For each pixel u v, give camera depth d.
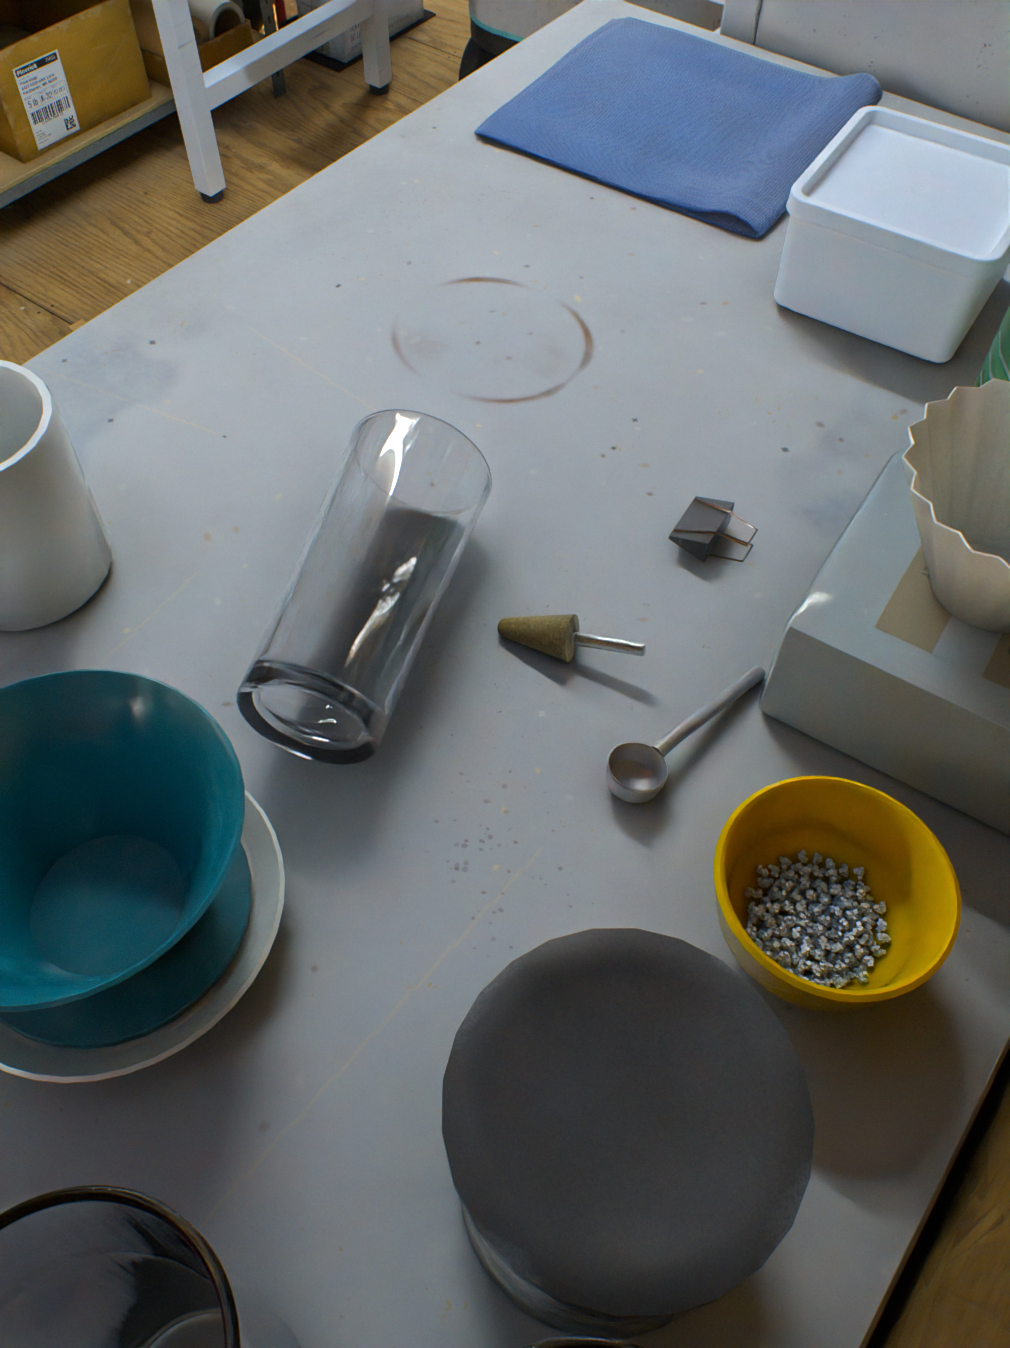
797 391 0.616
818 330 0.647
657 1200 0.289
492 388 0.615
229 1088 0.397
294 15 2.755
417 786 0.469
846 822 0.425
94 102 2.193
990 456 0.443
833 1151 0.387
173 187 2.315
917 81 0.808
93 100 2.189
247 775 0.471
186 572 0.536
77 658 0.506
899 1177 0.382
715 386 0.618
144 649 0.509
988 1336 0.280
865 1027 0.412
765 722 0.490
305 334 0.640
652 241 0.696
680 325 0.649
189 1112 0.392
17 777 0.409
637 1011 0.317
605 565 0.541
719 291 0.668
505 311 0.655
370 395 0.611
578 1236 0.283
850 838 0.429
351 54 2.609
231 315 0.650
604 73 0.803
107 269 2.151
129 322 0.645
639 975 0.323
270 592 0.529
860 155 0.636
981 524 0.458
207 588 0.530
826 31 0.823
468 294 0.663
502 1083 0.305
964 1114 0.395
